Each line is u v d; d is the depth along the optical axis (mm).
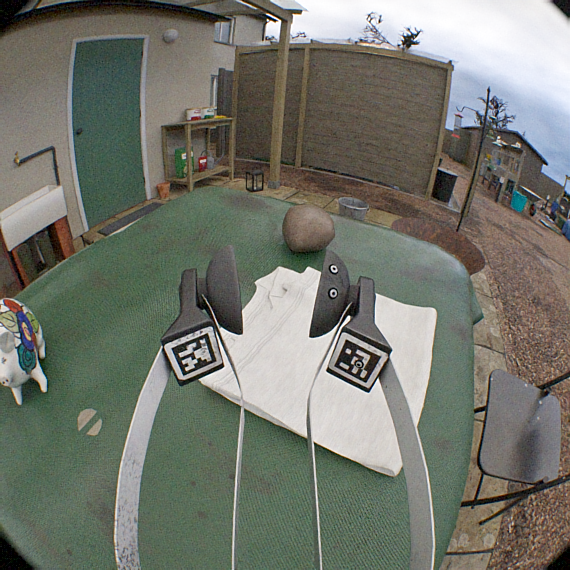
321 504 176
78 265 412
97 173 1974
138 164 2411
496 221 3407
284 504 176
